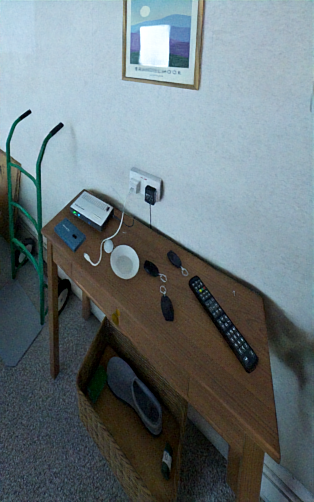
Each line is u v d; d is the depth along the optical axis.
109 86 0.951
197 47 0.685
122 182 0.949
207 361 0.492
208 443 0.762
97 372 0.889
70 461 0.728
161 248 0.763
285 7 0.553
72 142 1.147
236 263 0.679
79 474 0.706
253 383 0.460
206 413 0.481
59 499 0.667
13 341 1.016
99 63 0.977
